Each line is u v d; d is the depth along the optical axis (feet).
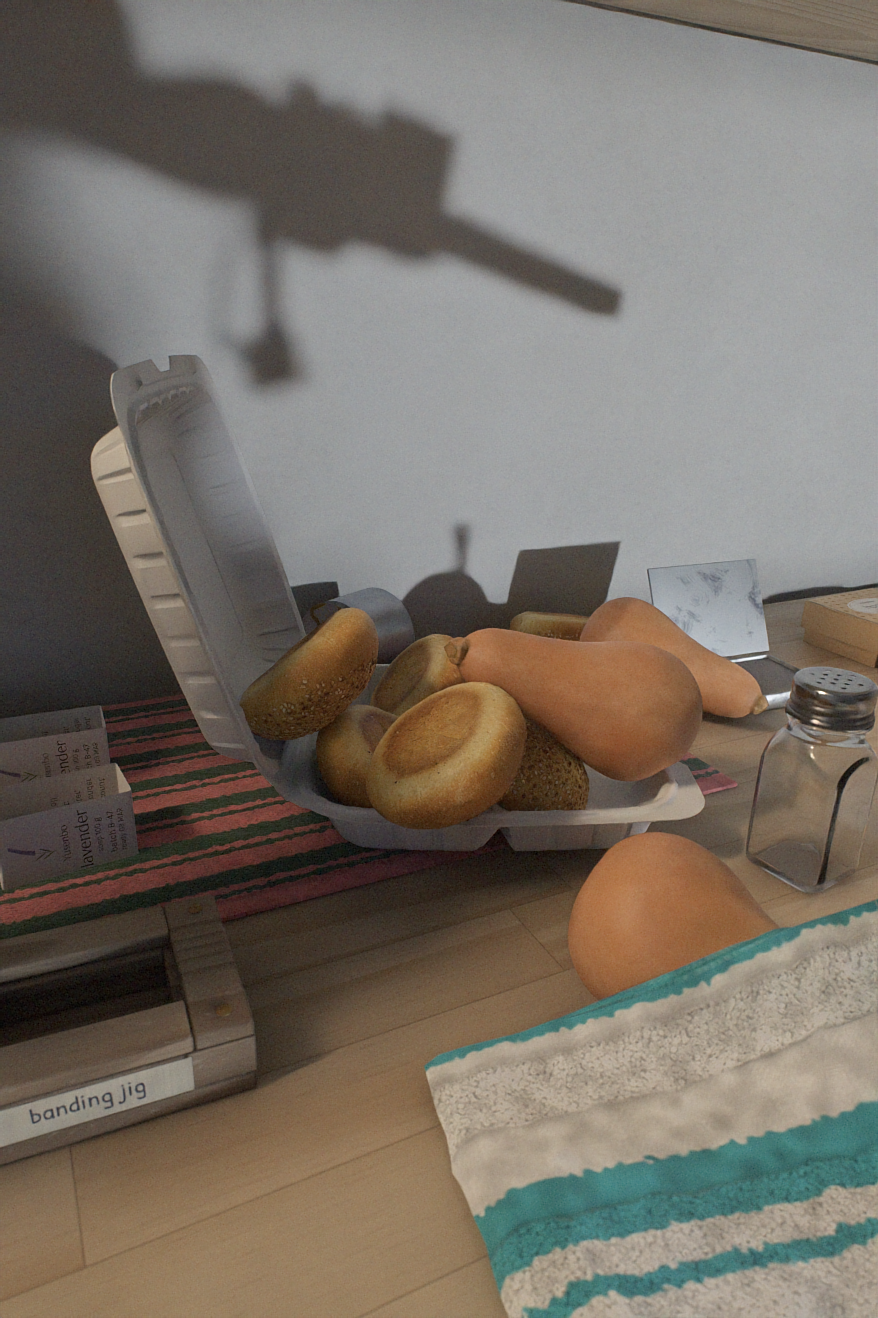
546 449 2.195
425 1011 1.073
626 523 2.382
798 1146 0.837
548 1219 0.772
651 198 2.095
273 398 1.859
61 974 1.010
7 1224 0.812
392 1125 0.921
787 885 1.332
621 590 2.451
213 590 1.558
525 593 2.311
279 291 1.794
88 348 1.676
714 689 1.774
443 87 1.804
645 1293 0.715
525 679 1.303
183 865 1.325
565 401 2.174
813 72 2.176
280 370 1.847
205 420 1.586
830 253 2.385
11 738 1.541
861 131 2.298
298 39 1.661
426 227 1.883
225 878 1.297
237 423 1.844
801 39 2.038
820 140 2.251
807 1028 0.902
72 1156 0.878
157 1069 0.897
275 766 1.315
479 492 2.151
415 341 1.955
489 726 1.176
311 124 1.718
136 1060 0.884
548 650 1.322
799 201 2.285
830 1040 0.894
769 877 1.350
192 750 1.668
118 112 1.574
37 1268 0.776
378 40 1.722
